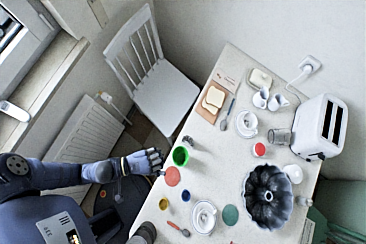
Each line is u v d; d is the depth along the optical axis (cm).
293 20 70.1
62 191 103.5
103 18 84.9
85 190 131.3
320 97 75.8
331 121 71.9
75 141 94.3
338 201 128.2
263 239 77.8
